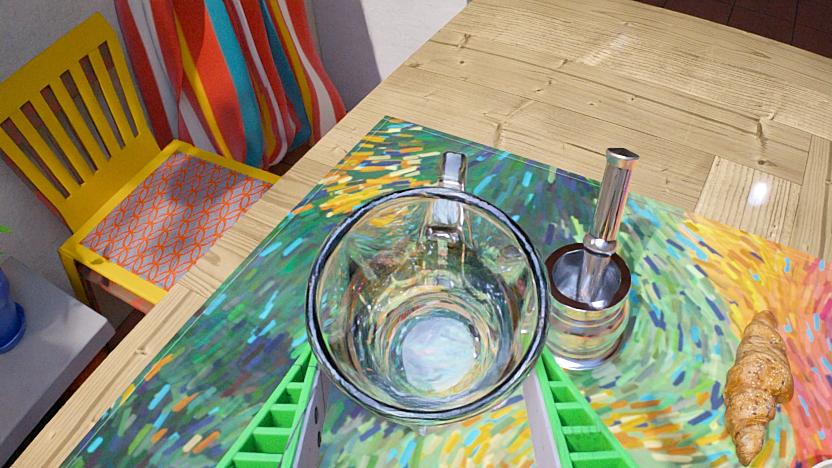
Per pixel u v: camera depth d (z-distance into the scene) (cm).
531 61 98.1
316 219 78.8
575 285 63.8
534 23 105.7
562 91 92.5
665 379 60.9
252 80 174.4
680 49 98.5
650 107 88.9
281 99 187.8
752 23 274.9
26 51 131.5
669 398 59.5
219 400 63.1
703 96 90.0
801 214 73.5
